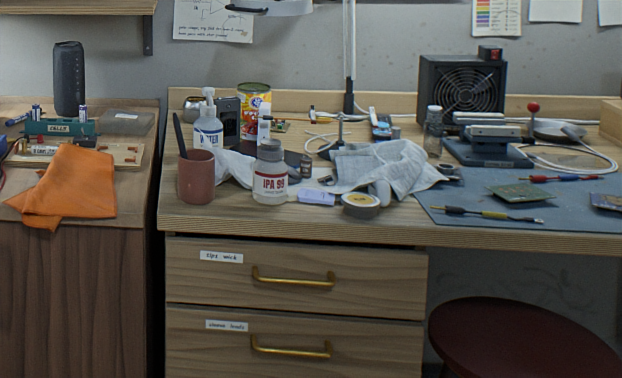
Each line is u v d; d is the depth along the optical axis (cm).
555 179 125.0
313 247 114.3
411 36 163.2
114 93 177.9
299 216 113.6
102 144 145.8
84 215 116.2
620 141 140.2
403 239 109.4
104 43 176.2
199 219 114.6
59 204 118.4
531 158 135.8
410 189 122.0
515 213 112.2
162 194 123.4
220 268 117.1
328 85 168.3
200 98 165.2
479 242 107.5
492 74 146.8
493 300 141.9
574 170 129.0
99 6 146.1
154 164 152.2
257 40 169.5
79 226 120.2
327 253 113.5
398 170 119.7
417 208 115.5
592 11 155.7
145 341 123.8
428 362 175.3
